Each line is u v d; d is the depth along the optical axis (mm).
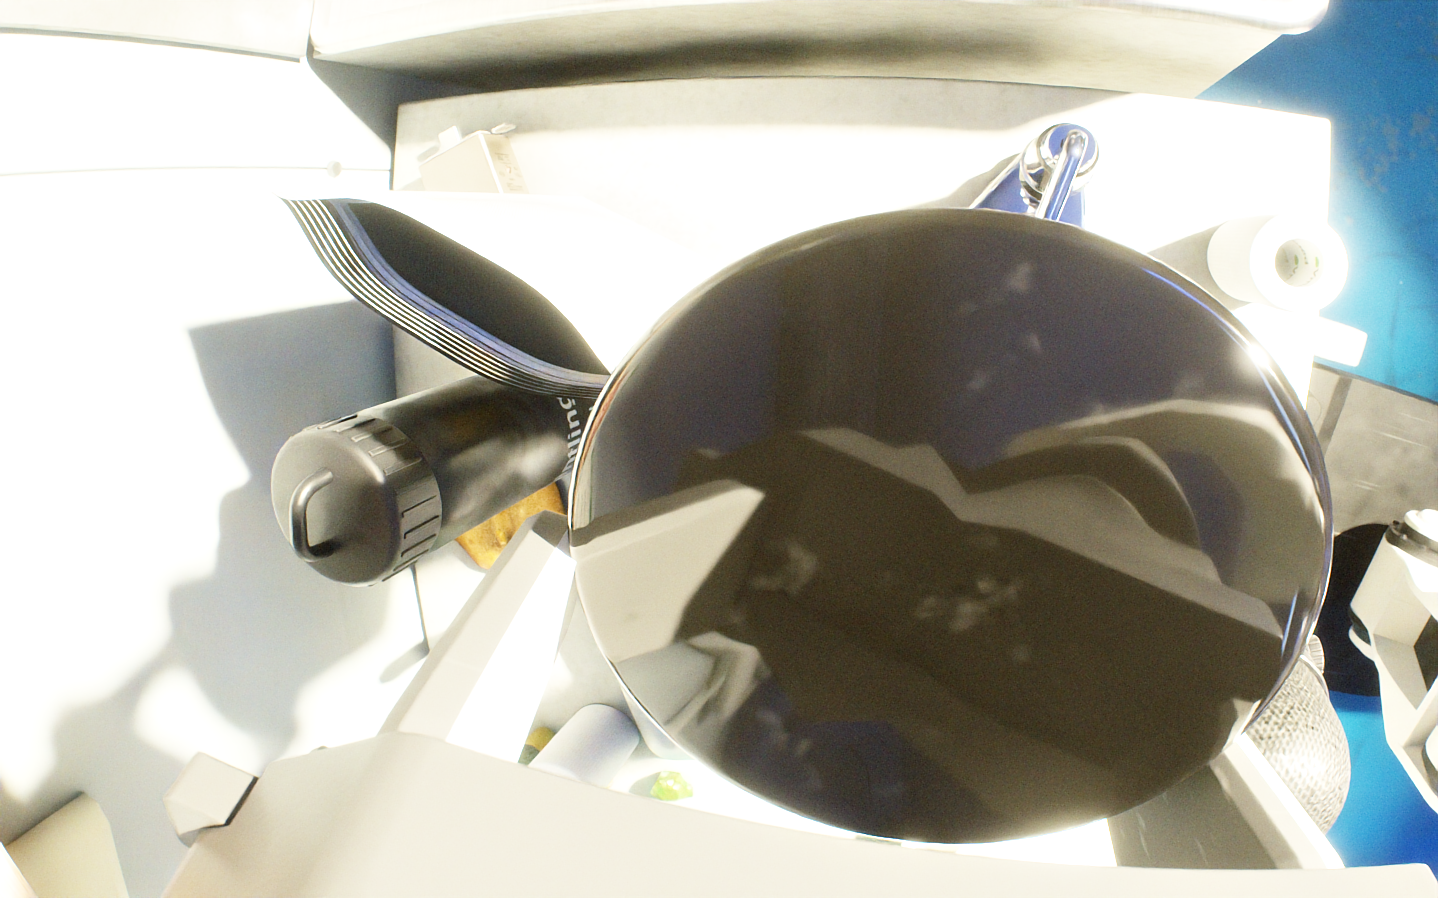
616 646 100
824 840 51
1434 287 1000
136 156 269
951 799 97
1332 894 54
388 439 276
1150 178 372
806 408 88
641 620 98
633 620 98
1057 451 84
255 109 334
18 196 211
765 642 96
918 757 96
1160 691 88
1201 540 83
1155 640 86
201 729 327
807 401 87
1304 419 78
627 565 97
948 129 385
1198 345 78
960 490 87
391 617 499
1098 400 82
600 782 451
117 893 193
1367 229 1004
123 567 287
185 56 279
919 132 388
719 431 90
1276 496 80
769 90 396
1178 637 86
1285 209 361
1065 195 216
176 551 321
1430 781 543
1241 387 78
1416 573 738
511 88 519
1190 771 90
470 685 68
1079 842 462
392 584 500
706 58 438
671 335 88
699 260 357
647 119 411
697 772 509
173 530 319
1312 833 79
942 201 394
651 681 100
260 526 381
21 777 208
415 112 434
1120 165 373
